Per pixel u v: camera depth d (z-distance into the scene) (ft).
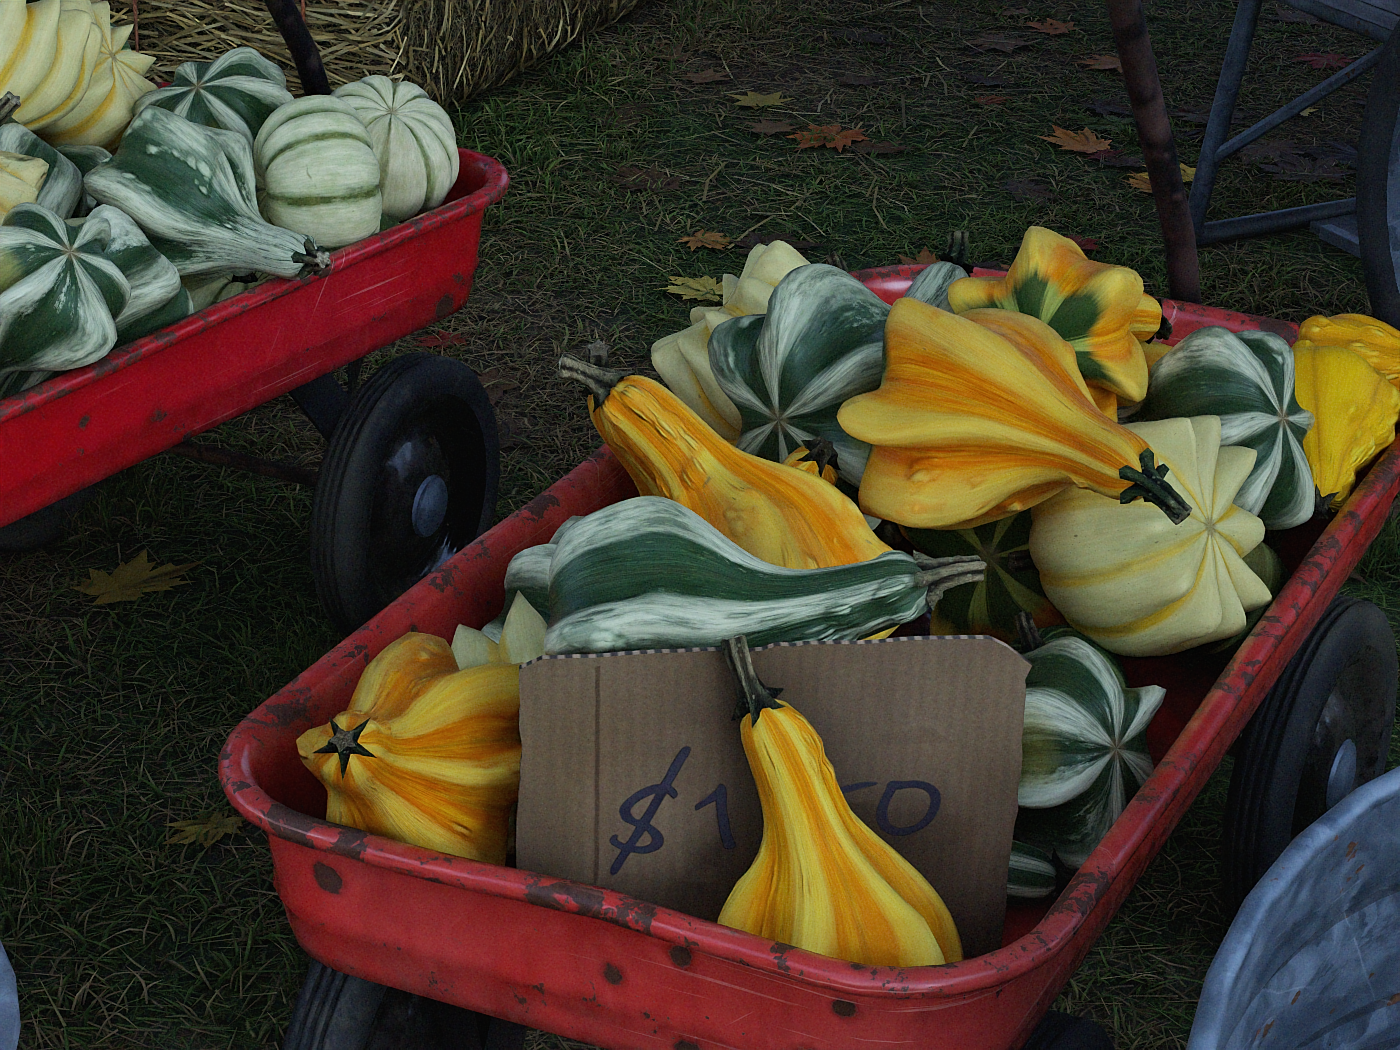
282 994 6.510
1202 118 12.104
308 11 11.485
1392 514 8.608
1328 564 5.816
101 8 7.930
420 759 4.891
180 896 6.800
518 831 4.909
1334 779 6.623
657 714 4.814
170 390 6.929
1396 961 4.734
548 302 10.207
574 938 4.808
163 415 6.929
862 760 4.909
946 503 5.418
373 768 4.720
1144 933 6.795
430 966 4.981
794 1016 4.677
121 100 7.797
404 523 7.783
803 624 4.921
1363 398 6.235
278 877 5.122
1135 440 5.237
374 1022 5.428
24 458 6.580
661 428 5.538
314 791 5.309
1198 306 7.019
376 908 4.966
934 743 4.907
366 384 7.655
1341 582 6.408
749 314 6.212
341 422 7.596
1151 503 5.530
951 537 5.985
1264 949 4.316
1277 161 11.664
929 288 6.057
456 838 4.986
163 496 8.763
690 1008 4.776
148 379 6.846
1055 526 5.570
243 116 7.661
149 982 6.520
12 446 6.528
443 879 4.781
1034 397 5.368
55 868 6.946
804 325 5.732
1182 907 6.889
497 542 5.832
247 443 9.086
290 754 5.241
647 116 12.040
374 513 7.723
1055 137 11.881
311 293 7.249
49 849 6.950
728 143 11.761
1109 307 5.837
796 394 5.729
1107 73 12.660
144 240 6.880
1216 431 5.619
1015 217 11.056
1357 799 4.377
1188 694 6.037
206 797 7.231
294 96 11.664
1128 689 5.457
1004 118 12.077
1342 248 10.831
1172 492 5.156
